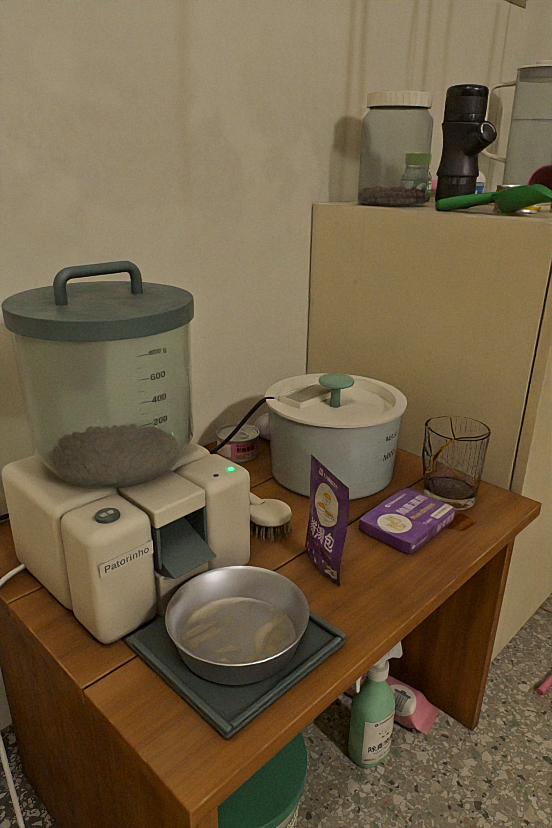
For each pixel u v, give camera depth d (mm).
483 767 919
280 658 517
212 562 635
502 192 803
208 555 603
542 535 1007
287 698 518
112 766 585
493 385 852
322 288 1024
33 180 669
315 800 866
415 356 930
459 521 778
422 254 874
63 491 585
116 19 684
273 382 1051
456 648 951
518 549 932
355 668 552
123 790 581
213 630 578
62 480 605
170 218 809
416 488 855
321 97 941
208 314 903
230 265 906
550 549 1069
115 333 509
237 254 910
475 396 876
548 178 1126
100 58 683
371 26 975
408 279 902
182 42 749
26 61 630
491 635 898
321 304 1035
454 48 1150
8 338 699
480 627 907
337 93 964
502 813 854
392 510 766
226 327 936
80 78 674
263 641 566
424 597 642
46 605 619
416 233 872
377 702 868
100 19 671
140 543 553
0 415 718
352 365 1023
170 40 737
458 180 902
